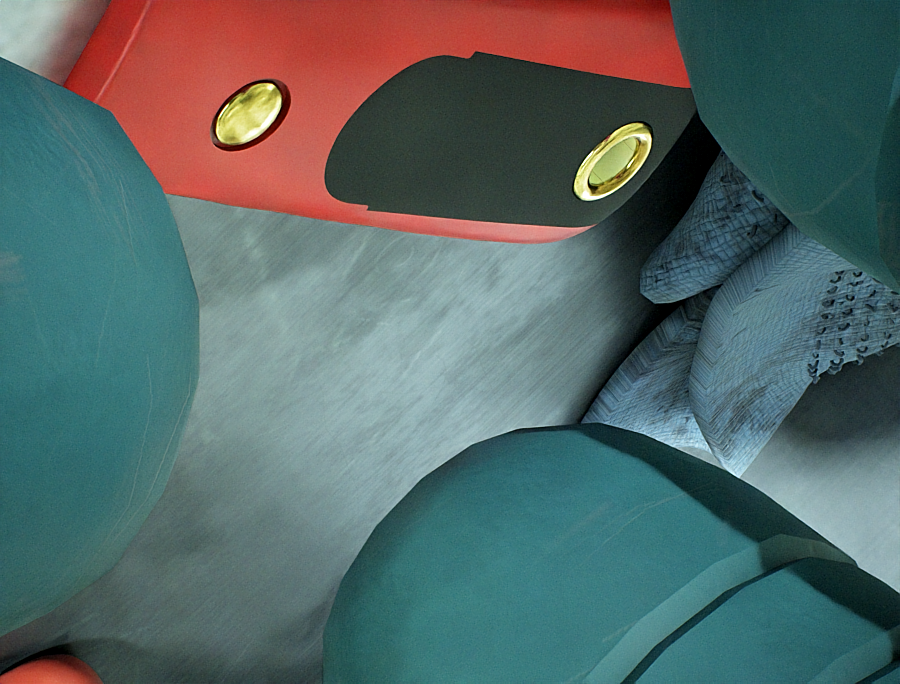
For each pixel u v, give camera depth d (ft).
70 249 0.266
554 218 0.841
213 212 0.792
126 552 0.973
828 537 1.371
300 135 0.685
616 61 0.783
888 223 0.247
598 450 0.287
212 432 0.937
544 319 1.105
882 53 0.233
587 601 0.263
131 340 0.275
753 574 0.269
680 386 1.291
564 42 0.754
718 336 1.095
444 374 1.070
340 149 0.705
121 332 0.273
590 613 0.261
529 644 0.262
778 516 0.285
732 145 0.268
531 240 0.857
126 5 0.603
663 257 1.073
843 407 1.387
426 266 0.957
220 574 1.071
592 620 0.261
